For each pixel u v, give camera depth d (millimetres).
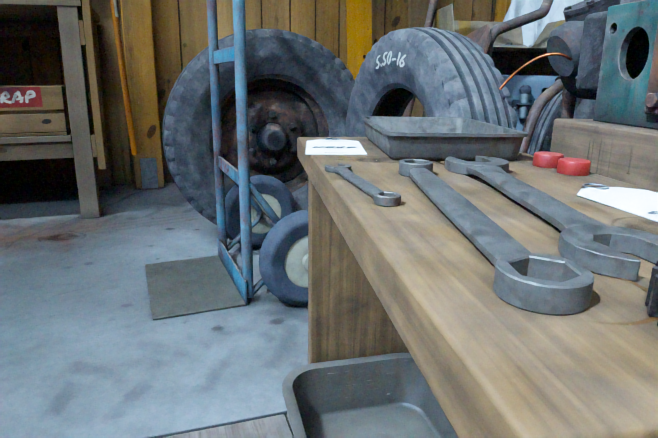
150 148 2486
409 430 802
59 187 2525
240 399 881
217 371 965
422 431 799
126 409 847
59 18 1777
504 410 149
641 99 700
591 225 298
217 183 1490
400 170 505
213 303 1243
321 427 807
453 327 197
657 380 162
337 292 832
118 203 2235
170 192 2457
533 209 356
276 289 1187
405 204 389
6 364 970
